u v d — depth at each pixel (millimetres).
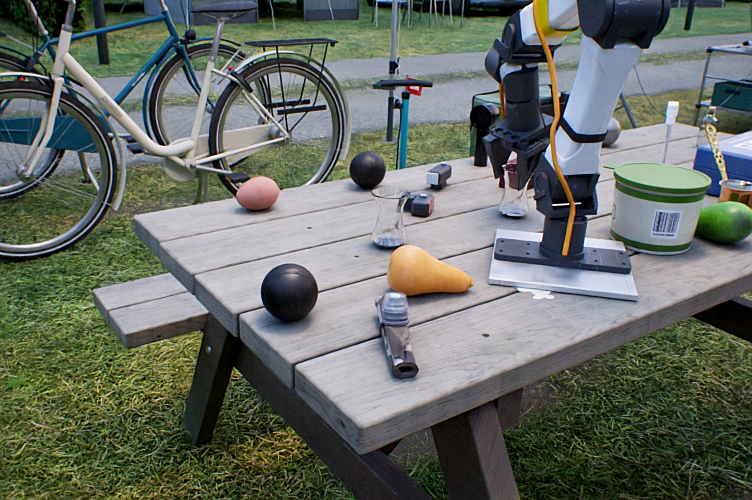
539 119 1204
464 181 1496
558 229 1047
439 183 1408
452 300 975
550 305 970
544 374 866
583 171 1022
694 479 1759
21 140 3378
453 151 4596
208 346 1576
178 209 1285
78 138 3522
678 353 2296
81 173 3975
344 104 3478
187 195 3670
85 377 2101
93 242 3059
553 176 1030
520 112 1183
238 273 1038
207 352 1575
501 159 1277
